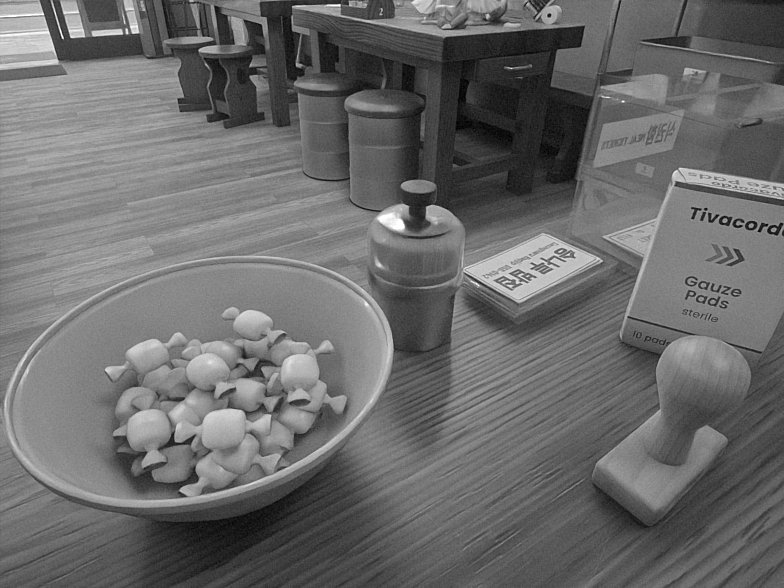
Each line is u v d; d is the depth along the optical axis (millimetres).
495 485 229
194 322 270
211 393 220
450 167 2069
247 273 273
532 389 279
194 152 2869
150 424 205
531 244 380
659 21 2207
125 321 250
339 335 256
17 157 2788
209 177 2557
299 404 209
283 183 2499
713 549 205
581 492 226
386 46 1959
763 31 1905
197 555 201
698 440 229
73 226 2098
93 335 236
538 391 278
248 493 156
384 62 3495
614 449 226
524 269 351
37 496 221
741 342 278
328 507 219
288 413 224
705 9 2045
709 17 2042
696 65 1695
